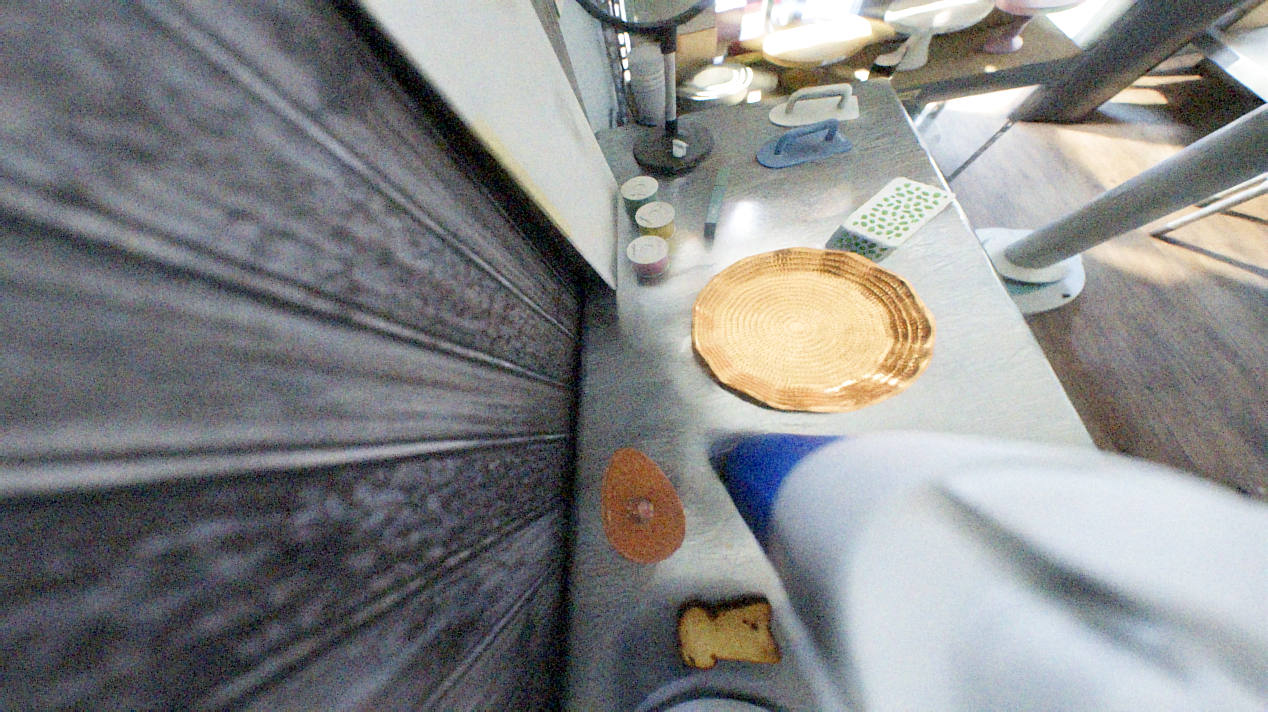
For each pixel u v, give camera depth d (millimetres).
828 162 461
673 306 416
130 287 82
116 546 78
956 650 76
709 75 1032
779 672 262
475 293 223
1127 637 64
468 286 216
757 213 449
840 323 365
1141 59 1143
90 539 75
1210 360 977
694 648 272
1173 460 904
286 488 112
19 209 69
